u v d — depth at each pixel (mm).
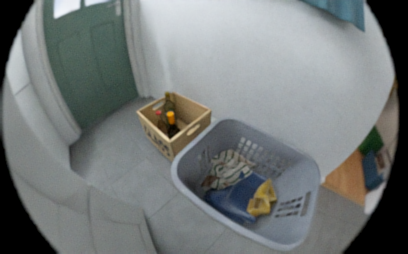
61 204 59
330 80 235
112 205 221
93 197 163
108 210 190
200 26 485
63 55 426
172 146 499
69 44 432
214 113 734
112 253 82
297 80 335
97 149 653
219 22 418
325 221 205
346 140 230
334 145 285
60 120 508
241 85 519
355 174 304
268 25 305
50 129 371
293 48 290
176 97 807
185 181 401
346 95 197
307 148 401
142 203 438
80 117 741
